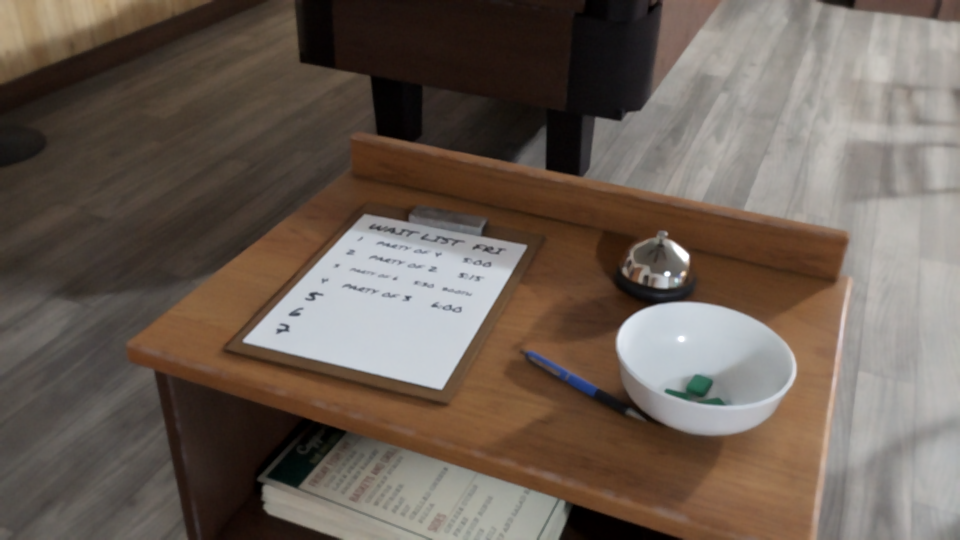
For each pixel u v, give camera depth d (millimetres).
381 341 875
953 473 2253
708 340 851
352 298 935
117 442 2256
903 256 3132
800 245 993
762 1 5753
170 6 4721
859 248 3170
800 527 700
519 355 871
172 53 4630
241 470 1061
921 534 2084
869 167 3729
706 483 736
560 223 1093
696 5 3591
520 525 1008
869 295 2919
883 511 2139
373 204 1111
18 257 2961
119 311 2724
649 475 742
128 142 3723
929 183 3618
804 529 699
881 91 4465
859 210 3409
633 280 952
